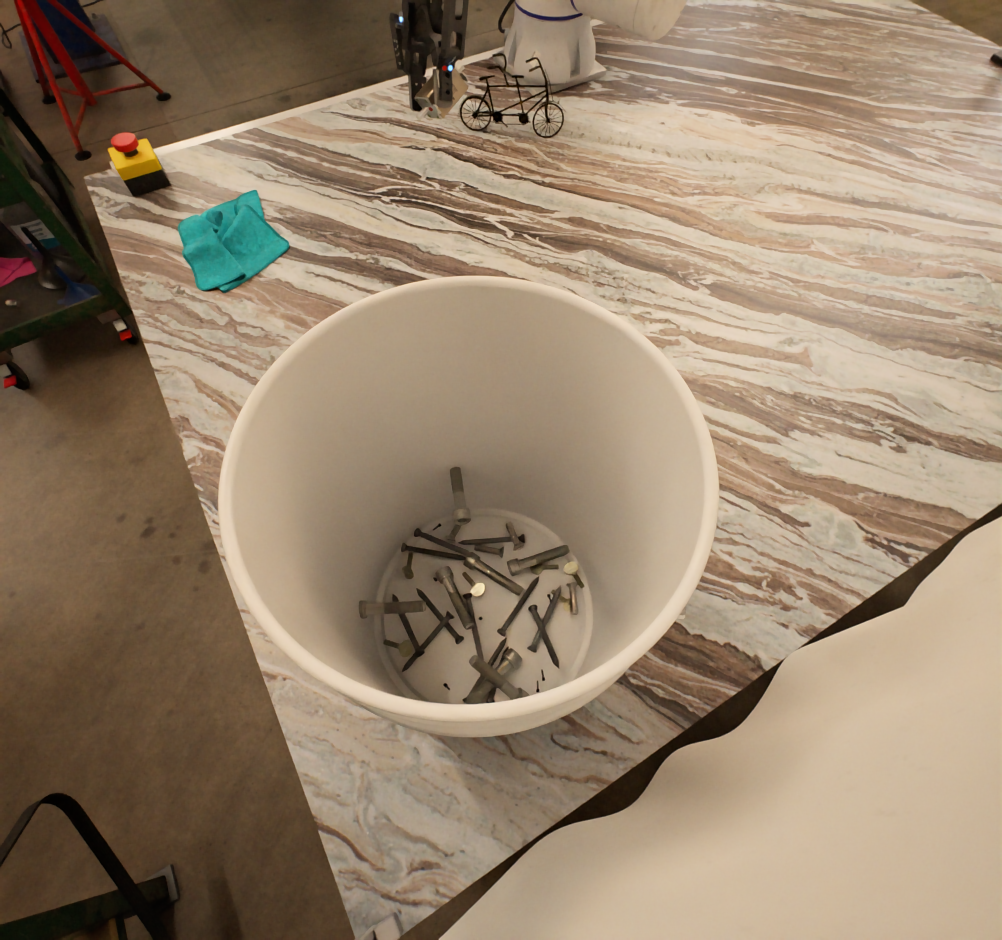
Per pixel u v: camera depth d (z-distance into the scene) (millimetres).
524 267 949
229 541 318
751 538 714
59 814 1302
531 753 593
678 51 1300
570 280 935
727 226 1004
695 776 461
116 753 1362
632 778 1344
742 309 906
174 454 1771
